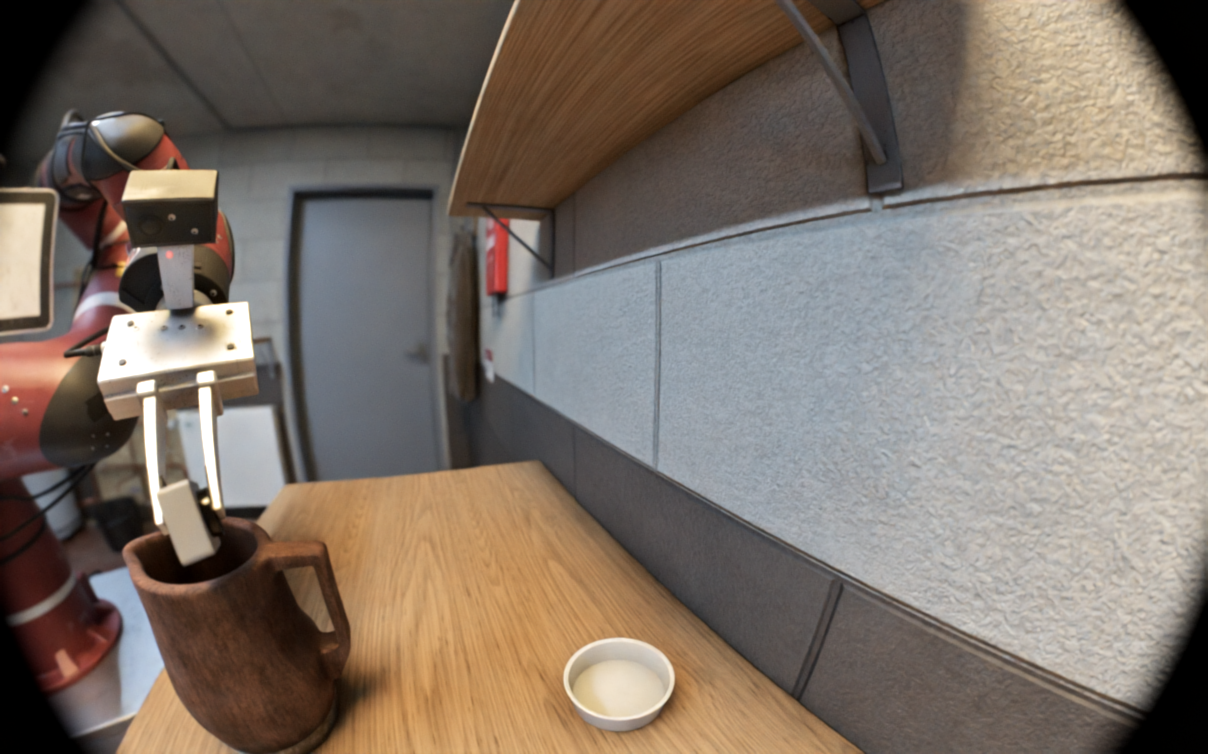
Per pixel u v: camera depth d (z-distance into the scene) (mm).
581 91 305
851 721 190
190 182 148
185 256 174
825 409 242
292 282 1860
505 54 241
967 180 136
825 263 232
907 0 126
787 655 258
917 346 179
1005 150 112
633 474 491
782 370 275
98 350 137
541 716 240
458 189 560
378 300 2170
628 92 307
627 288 479
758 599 295
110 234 281
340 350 2096
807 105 219
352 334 2120
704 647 319
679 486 402
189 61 778
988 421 141
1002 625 116
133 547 128
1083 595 81
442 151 2066
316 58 1121
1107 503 79
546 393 806
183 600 118
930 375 173
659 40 227
